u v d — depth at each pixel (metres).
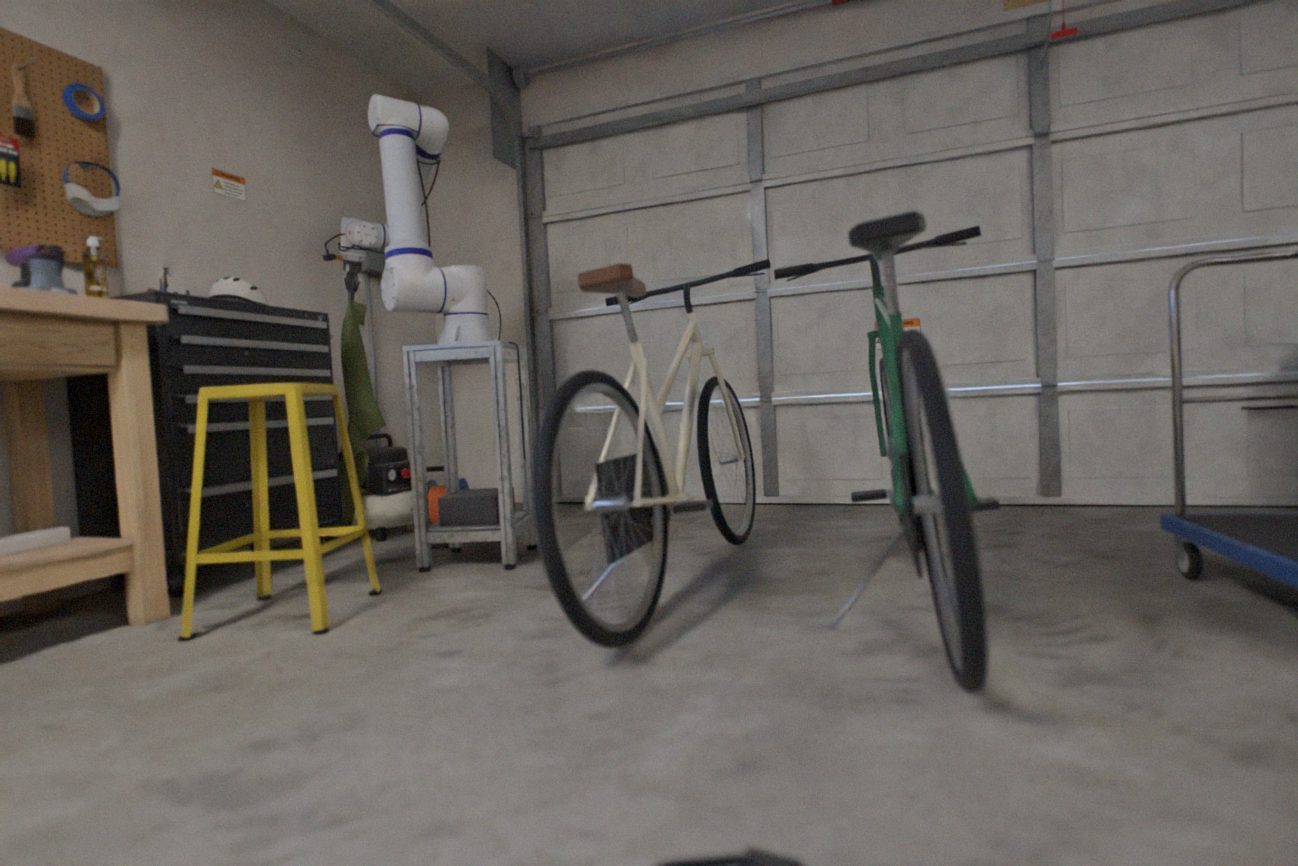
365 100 3.588
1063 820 0.847
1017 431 2.988
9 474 2.090
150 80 2.536
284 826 0.920
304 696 1.347
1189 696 1.154
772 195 3.314
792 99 3.250
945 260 3.059
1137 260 2.805
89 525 2.222
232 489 2.233
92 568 1.782
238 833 0.910
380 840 0.879
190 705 1.333
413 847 0.861
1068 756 0.990
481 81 3.371
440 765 1.057
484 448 4.002
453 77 3.812
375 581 2.063
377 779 1.026
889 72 3.026
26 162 2.141
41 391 2.085
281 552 1.740
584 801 0.941
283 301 3.057
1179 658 1.309
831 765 0.999
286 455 2.476
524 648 1.550
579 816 0.908
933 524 1.543
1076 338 2.890
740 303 3.401
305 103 3.214
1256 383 2.689
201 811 0.966
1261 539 1.522
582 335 3.711
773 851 0.818
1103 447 2.876
